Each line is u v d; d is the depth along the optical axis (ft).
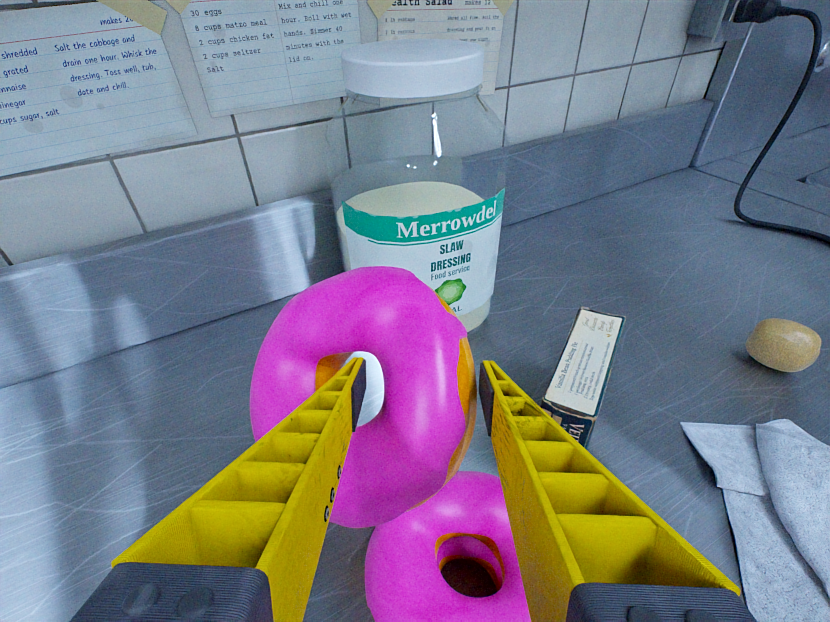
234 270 1.485
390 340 0.510
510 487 0.348
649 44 1.942
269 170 1.437
